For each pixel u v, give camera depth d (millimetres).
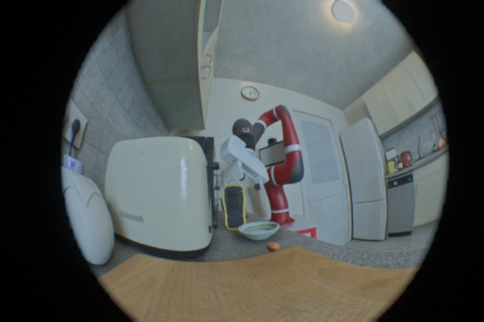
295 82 1560
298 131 1504
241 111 1336
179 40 255
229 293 54
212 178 358
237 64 1238
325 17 531
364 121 1211
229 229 314
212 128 1179
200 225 156
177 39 247
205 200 192
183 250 123
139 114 382
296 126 1519
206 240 159
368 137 1172
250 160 373
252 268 92
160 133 653
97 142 130
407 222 417
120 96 212
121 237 83
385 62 652
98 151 138
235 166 318
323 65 1194
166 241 117
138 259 56
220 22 678
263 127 756
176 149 165
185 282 56
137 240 97
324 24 623
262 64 1267
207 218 187
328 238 1207
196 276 69
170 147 161
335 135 1748
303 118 1613
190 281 59
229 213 323
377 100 1088
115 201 99
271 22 724
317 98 1874
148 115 471
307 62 1196
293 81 1543
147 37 166
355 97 1678
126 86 231
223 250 173
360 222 1186
